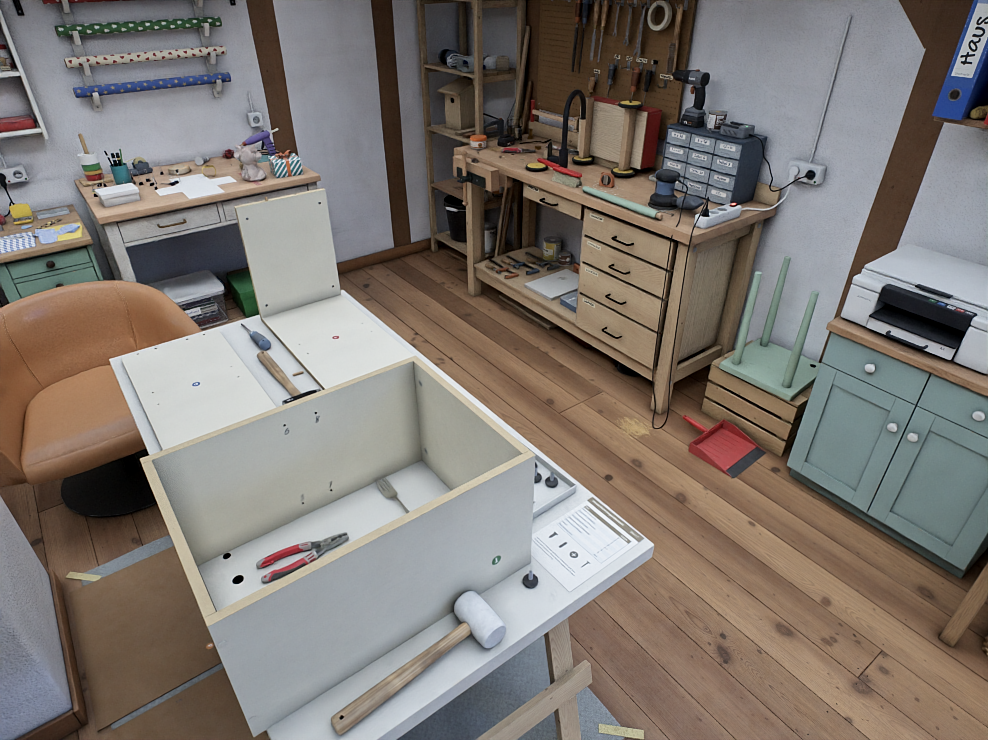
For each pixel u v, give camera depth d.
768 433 2.621
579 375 3.124
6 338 2.237
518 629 1.108
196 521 1.180
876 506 2.196
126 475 2.529
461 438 1.260
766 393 2.557
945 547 2.046
